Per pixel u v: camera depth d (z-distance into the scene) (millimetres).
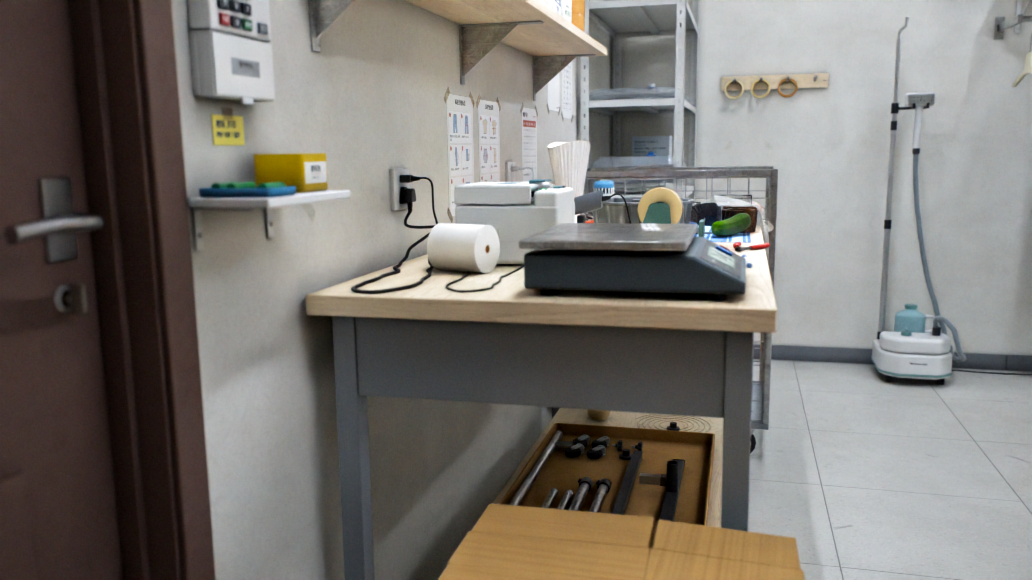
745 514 1318
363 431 1479
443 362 1406
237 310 1252
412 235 1906
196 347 1138
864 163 4407
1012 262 4314
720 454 2608
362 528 1491
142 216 1057
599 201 1911
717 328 1252
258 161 1228
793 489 2904
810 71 4400
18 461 970
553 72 2926
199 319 1165
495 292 1404
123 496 1118
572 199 1812
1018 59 4164
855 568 2361
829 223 4496
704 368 1301
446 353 1402
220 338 1214
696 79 4482
